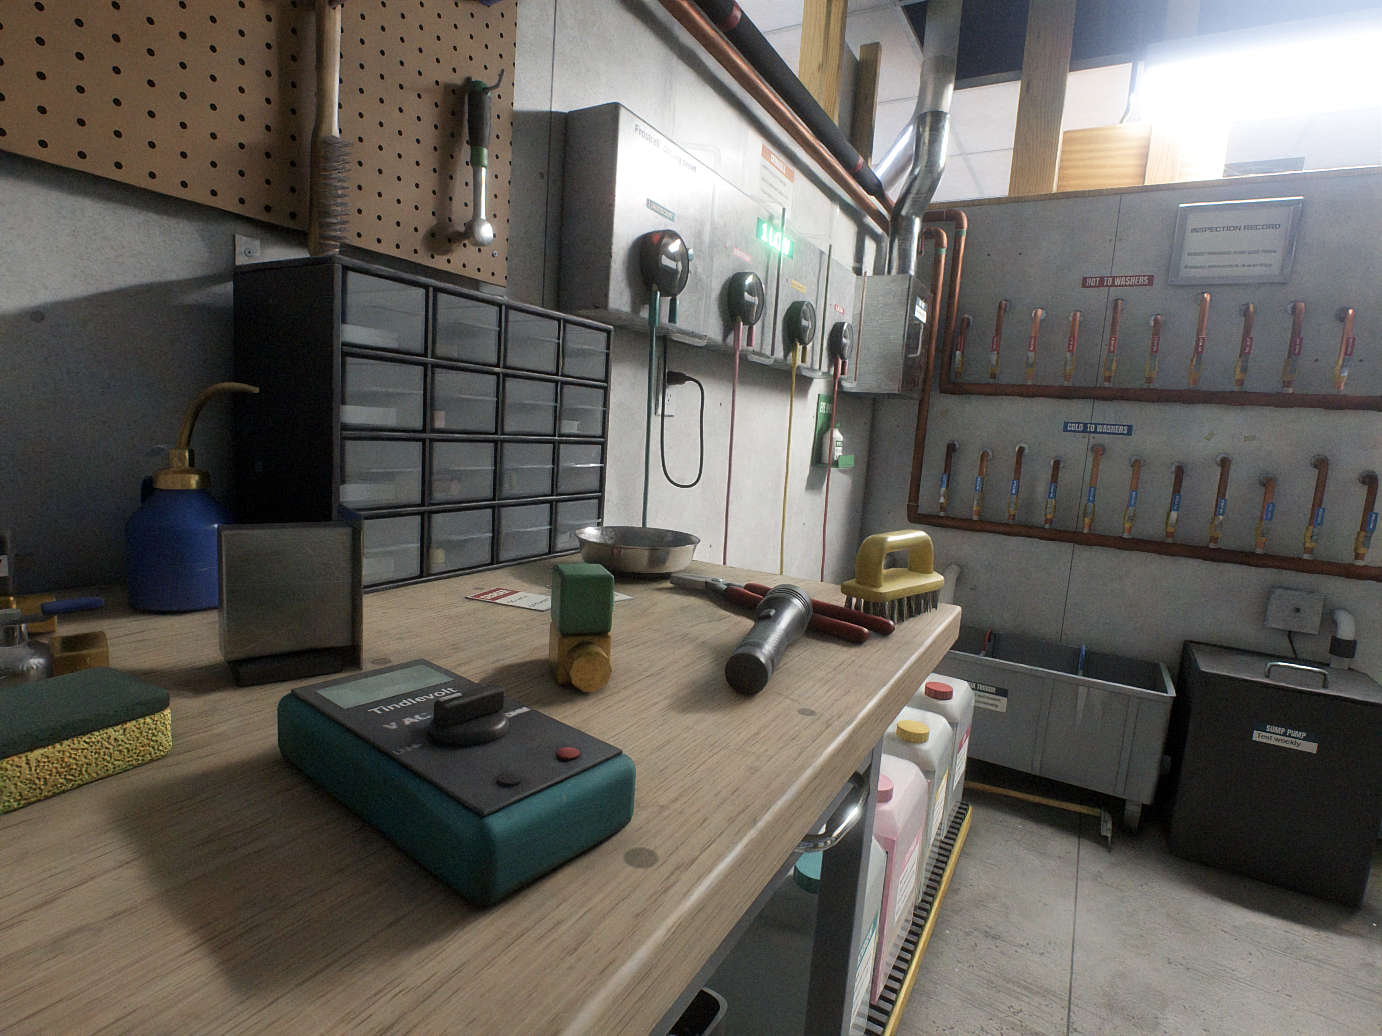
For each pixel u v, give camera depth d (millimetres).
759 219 1453
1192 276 2143
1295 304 1998
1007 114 2699
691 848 297
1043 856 1880
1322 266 1994
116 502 637
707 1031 739
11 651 378
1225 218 2090
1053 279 2341
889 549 677
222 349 699
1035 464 2414
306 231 733
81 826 280
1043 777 2338
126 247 619
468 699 306
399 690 350
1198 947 1558
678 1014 399
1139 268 2218
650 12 1219
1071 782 2082
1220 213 2095
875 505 2704
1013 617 2487
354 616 475
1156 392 2156
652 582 791
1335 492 2020
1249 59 2045
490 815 251
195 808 299
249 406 673
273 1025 197
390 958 225
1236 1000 1407
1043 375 2380
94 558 628
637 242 1104
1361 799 1701
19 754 287
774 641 507
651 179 1115
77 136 562
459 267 909
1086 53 3294
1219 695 1832
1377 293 1939
